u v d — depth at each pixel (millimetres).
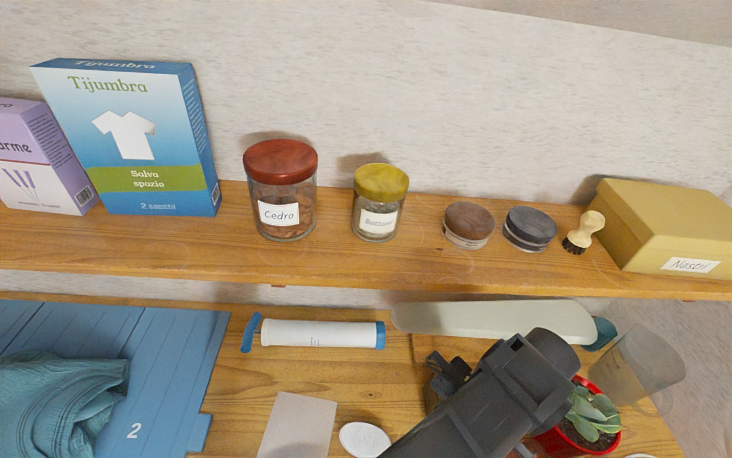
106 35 385
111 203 429
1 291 713
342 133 484
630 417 650
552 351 333
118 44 392
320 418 594
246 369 649
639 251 436
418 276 417
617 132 491
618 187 491
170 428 551
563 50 411
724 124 484
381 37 397
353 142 495
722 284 464
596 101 457
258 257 413
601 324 733
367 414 610
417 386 660
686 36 386
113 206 432
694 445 593
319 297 762
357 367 678
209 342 677
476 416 230
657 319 687
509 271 440
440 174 538
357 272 412
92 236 408
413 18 384
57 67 314
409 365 693
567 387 253
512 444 221
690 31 367
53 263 372
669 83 441
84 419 518
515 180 549
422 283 412
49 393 505
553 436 539
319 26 387
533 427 248
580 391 544
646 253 437
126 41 390
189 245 415
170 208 443
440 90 444
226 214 467
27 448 447
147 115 353
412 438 213
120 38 387
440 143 499
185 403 583
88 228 418
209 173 431
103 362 572
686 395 615
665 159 526
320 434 574
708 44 407
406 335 748
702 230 426
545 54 414
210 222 451
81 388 518
